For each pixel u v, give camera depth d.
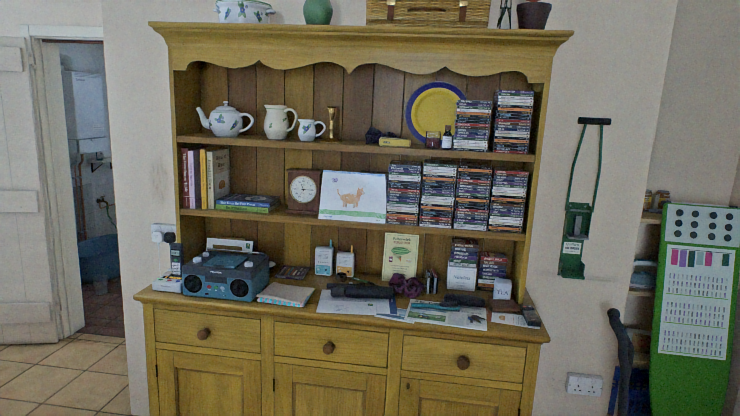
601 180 2.019
